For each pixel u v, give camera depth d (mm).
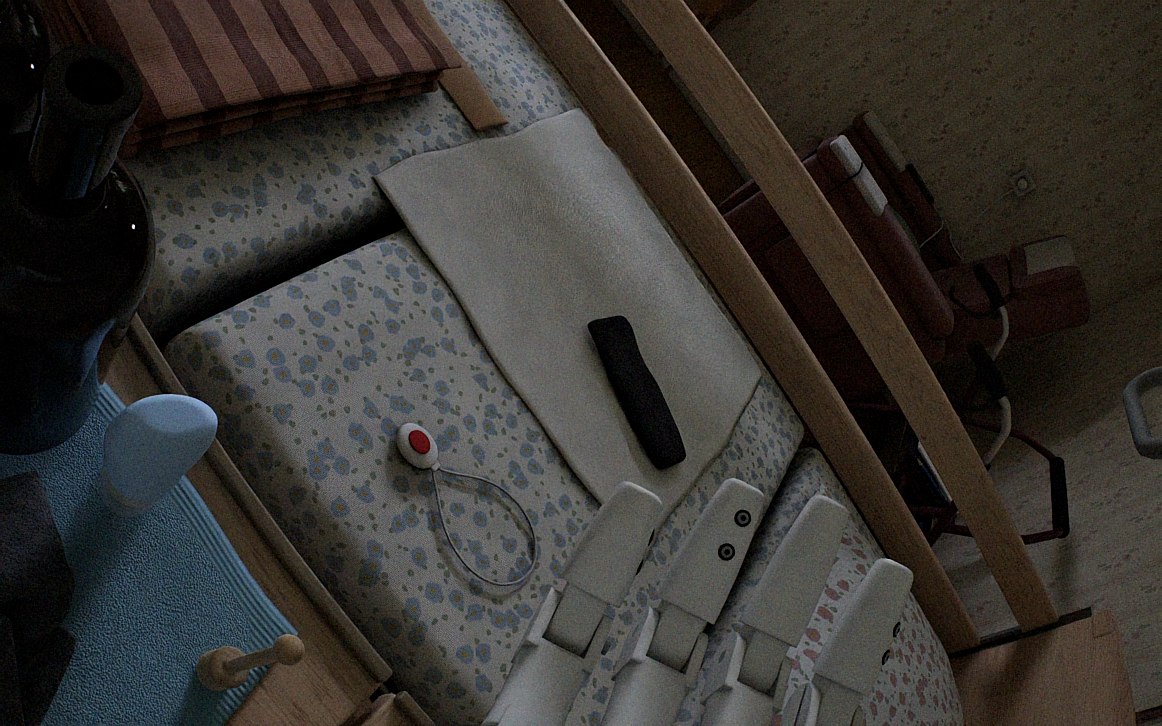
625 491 150
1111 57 2197
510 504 805
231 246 695
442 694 665
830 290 1279
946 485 1313
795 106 2879
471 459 795
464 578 723
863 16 2597
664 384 1087
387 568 670
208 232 680
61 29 600
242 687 336
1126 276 2477
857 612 152
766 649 150
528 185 1067
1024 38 2336
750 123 1225
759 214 2273
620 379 995
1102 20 2159
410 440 729
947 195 2728
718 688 144
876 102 2716
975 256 2766
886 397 3184
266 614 363
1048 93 2374
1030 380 2536
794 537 158
